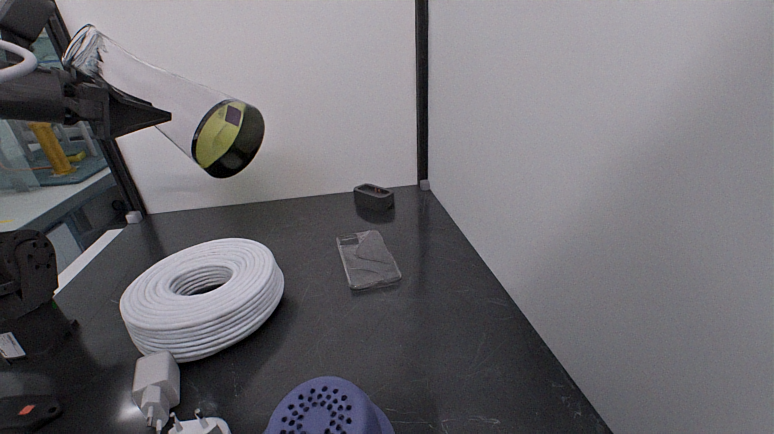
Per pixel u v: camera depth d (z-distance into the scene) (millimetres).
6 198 1125
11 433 307
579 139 286
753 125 168
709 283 198
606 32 246
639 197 237
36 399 326
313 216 672
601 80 256
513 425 302
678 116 203
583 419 305
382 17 629
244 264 432
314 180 745
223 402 330
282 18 599
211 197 716
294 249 568
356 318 424
